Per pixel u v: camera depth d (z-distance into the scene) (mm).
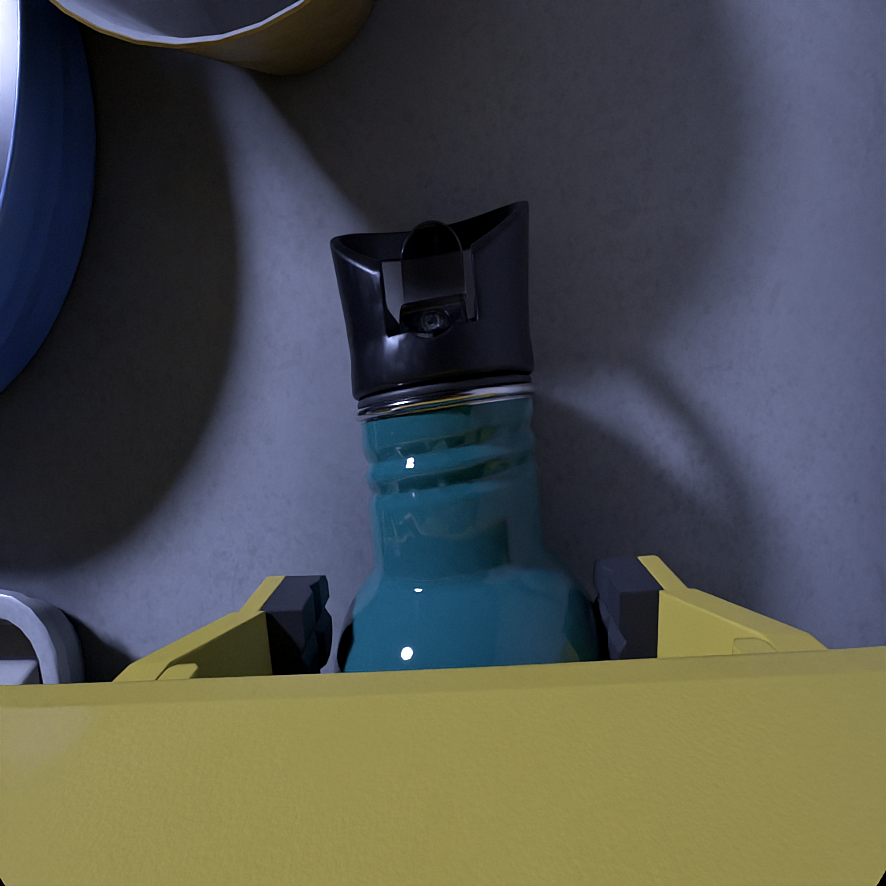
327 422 153
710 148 141
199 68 153
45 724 51
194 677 72
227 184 153
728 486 143
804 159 139
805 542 142
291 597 95
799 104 139
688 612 82
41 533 162
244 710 51
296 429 154
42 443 161
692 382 143
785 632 70
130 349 157
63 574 162
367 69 149
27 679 156
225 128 153
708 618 78
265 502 155
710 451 144
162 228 155
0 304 131
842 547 141
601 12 142
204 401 156
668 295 143
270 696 53
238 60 119
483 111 146
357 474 152
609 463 146
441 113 147
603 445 146
